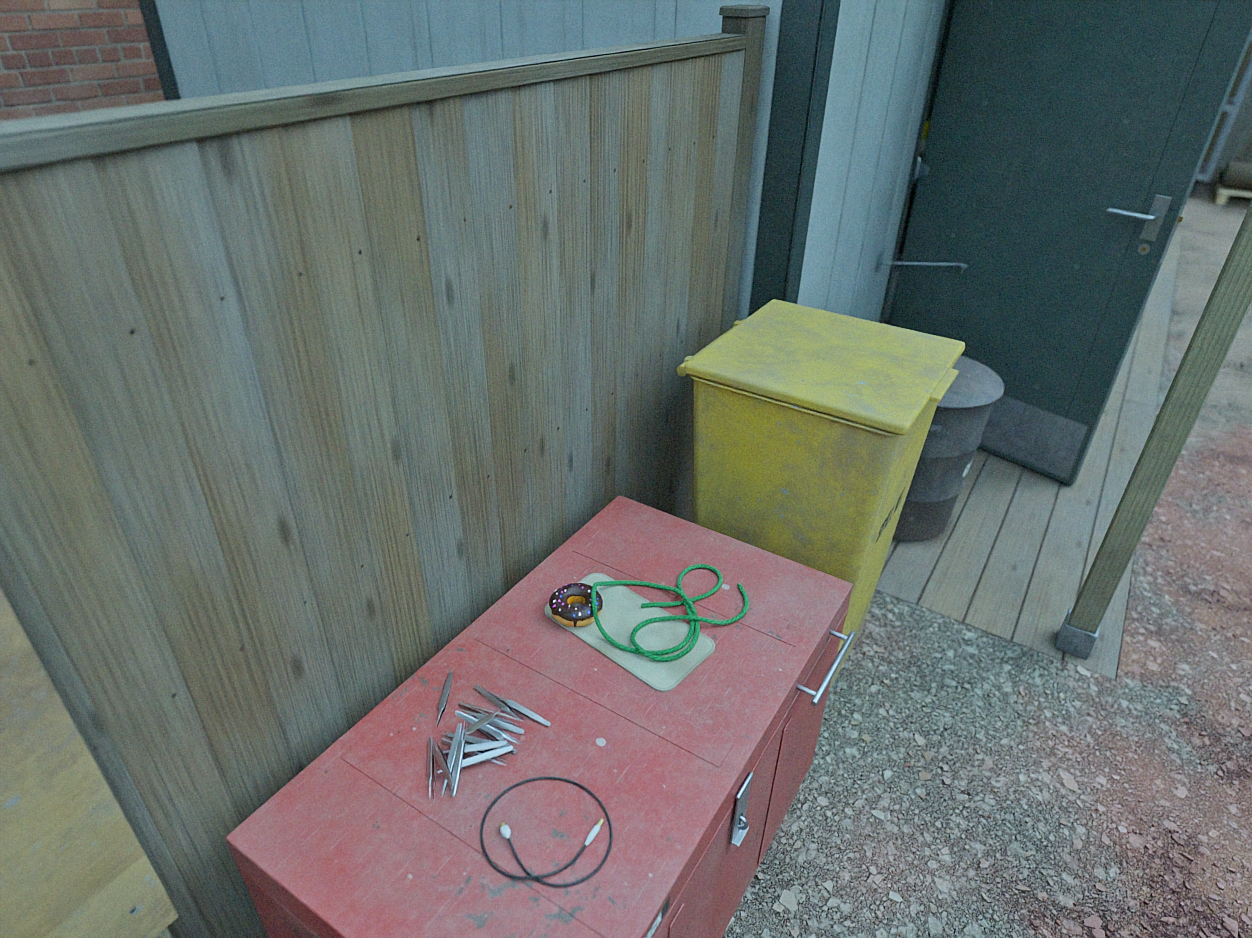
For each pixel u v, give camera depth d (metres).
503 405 1.451
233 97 0.897
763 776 1.365
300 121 0.931
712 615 1.473
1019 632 2.329
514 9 2.245
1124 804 1.861
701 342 2.113
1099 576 2.118
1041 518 2.812
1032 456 3.042
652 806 1.139
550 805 1.137
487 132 1.204
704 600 1.504
